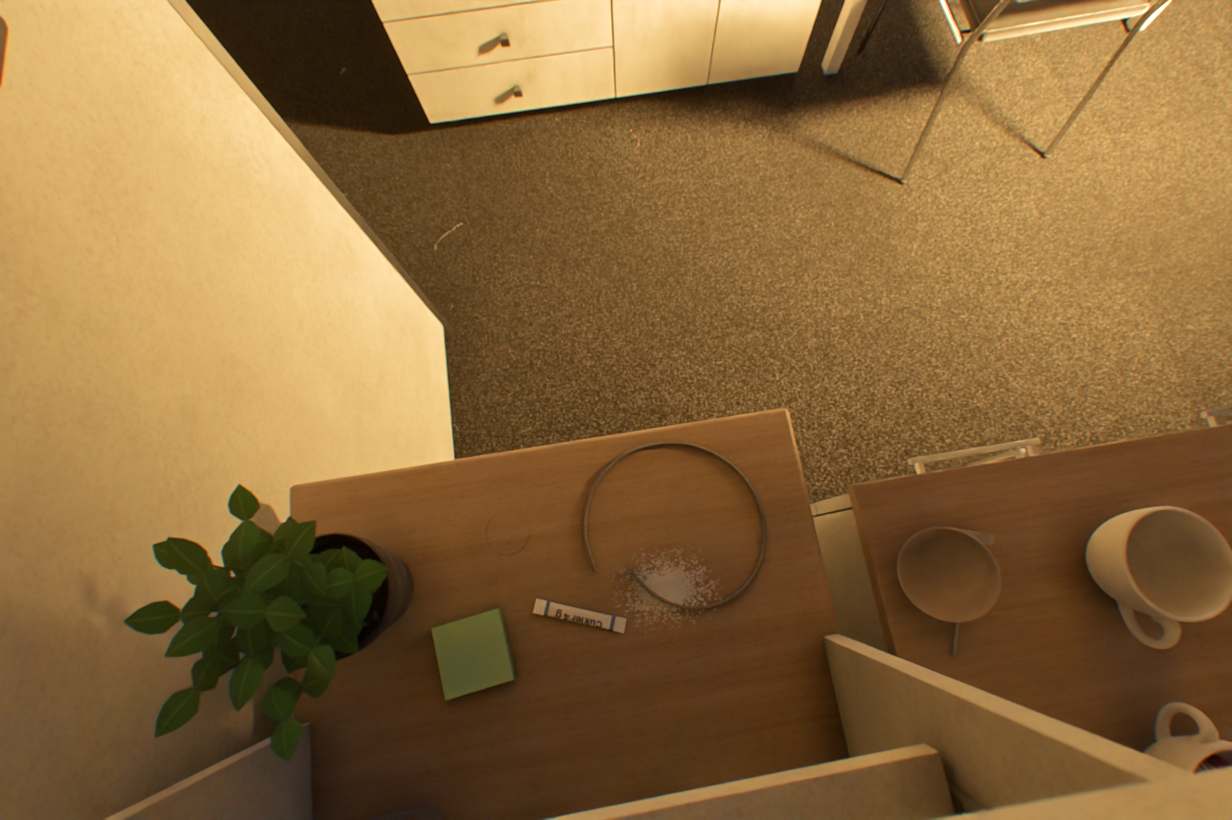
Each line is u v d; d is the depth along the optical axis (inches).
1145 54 74.57
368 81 74.78
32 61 18.82
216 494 24.15
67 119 19.79
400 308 50.10
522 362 65.33
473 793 23.11
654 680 24.05
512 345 65.84
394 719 23.80
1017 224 68.88
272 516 27.69
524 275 67.93
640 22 60.60
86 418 18.76
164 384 22.27
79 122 20.26
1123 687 24.17
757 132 72.33
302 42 76.39
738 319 66.32
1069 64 74.31
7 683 15.29
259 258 29.97
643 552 25.30
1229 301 66.24
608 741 23.52
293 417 30.82
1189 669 24.31
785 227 69.09
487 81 64.75
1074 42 75.13
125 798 18.07
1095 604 24.97
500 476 26.17
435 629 24.24
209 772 18.36
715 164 71.28
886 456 62.34
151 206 23.03
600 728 23.64
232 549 17.04
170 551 16.19
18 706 15.46
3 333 16.58
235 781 19.20
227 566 18.90
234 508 17.45
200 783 17.77
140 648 19.43
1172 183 70.00
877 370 64.68
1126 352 64.89
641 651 24.33
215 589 15.99
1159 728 23.07
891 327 65.89
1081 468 26.39
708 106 73.33
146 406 21.24
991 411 63.41
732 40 64.61
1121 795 6.98
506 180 71.04
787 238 68.74
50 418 17.57
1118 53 59.22
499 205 70.21
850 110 72.97
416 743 23.57
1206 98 72.86
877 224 69.07
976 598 23.69
